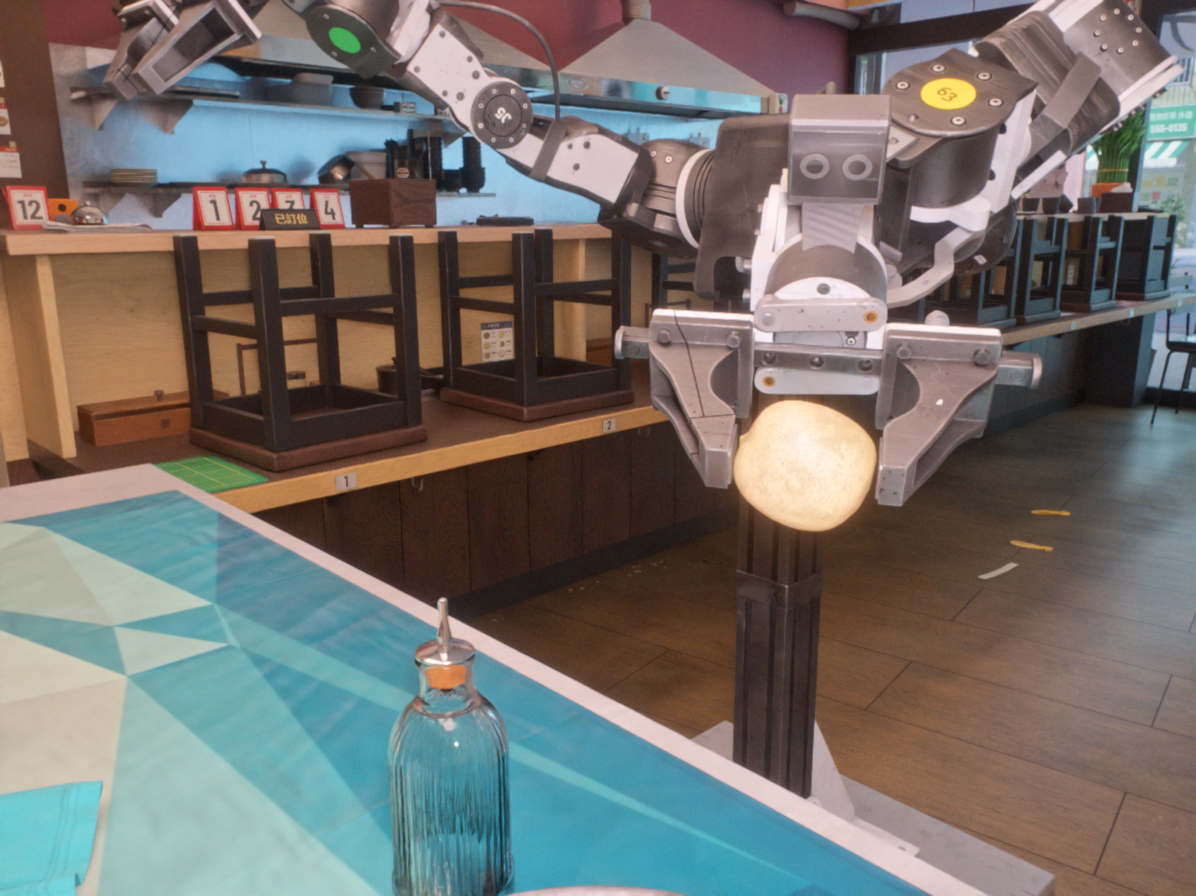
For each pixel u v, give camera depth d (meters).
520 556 2.931
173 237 1.806
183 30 0.655
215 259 2.154
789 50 6.471
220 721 0.687
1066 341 5.611
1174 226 4.775
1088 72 0.527
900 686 2.438
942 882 0.522
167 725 0.682
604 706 0.705
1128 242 5.663
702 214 0.921
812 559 0.979
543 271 2.400
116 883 0.524
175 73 0.667
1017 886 1.025
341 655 0.786
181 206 3.935
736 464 0.365
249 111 4.063
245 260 2.201
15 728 0.681
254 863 0.538
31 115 3.532
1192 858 1.804
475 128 0.849
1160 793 2.000
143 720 0.689
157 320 2.090
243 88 4.031
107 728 0.679
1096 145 5.661
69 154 3.632
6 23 3.438
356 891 0.516
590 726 0.677
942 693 2.403
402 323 1.841
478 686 0.734
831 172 0.431
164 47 0.652
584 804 0.589
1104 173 5.665
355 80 4.301
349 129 4.384
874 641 2.690
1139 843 1.844
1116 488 4.146
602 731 0.670
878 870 0.530
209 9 0.656
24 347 1.856
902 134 0.482
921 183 0.510
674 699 2.375
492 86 0.838
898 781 2.037
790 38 6.458
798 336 0.427
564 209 5.338
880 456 0.350
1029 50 0.521
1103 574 3.179
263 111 4.103
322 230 2.078
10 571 0.975
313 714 0.695
